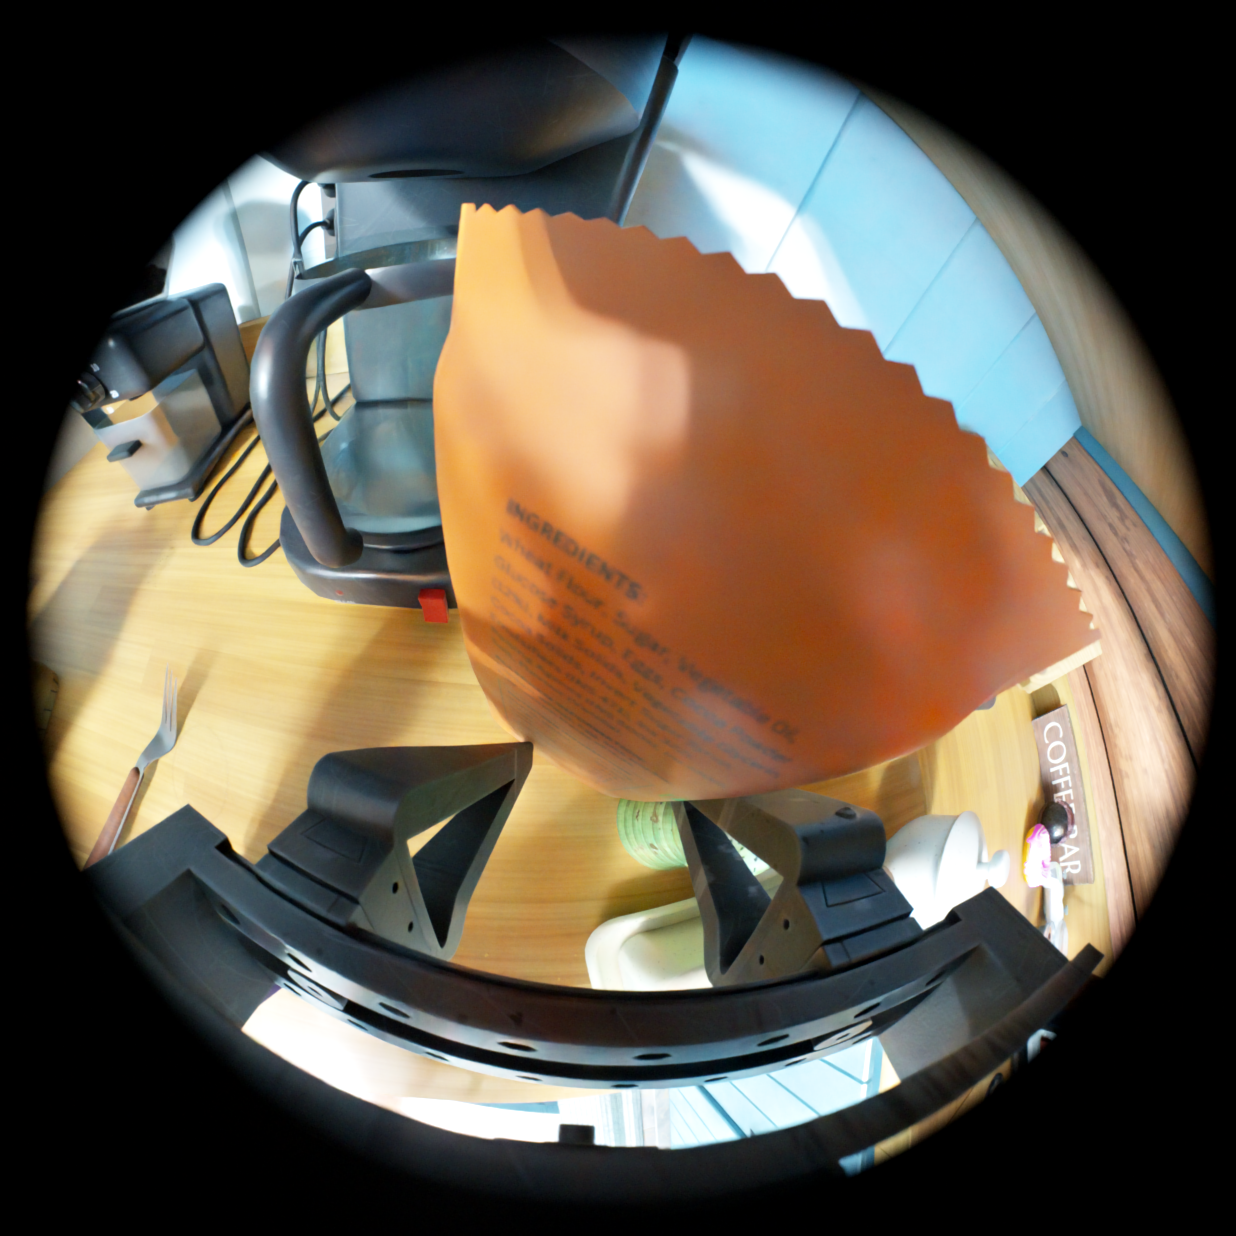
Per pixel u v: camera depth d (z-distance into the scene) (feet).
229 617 0.494
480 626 0.184
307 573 0.496
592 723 0.192
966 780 0.858
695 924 0.471
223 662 0.454
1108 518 0.794
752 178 0.479
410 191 0.256
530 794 0.565
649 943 0.428
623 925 0.459
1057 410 0.840
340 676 0.548
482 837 0.260
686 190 0.554
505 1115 0.382
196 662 0.420
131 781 0.213
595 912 0.494
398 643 0.612
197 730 0.370
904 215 0.431
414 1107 0.313
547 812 0.558
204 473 0.541
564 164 0.276
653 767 0.197
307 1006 0.221
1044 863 0.688
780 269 0.793
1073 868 0.649
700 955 0.362
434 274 0.239
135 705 0.295
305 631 0.556
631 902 0.517
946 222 0.382
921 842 0.512
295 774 0.440
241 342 0.481
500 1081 0.260
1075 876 0.616
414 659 0.609
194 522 0.507
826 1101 0.465
